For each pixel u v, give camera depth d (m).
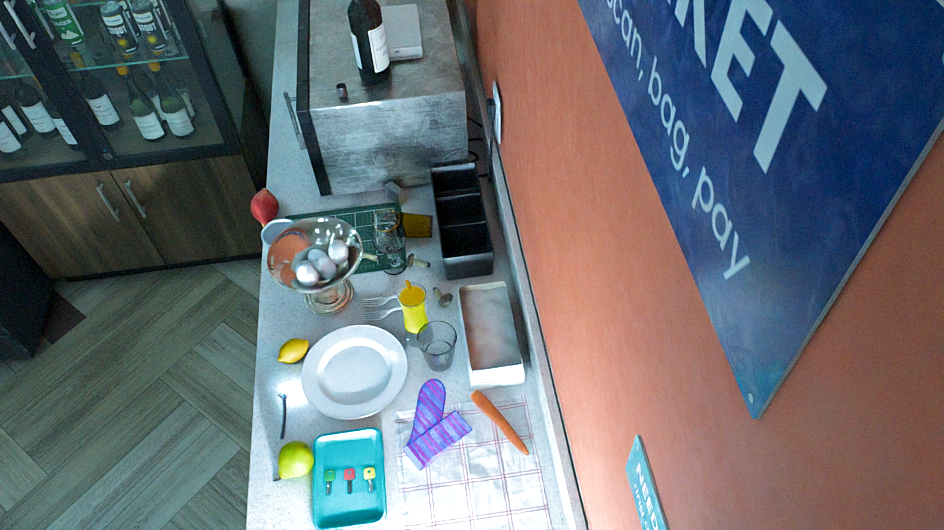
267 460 1.423
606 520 1.059
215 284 2.857
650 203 0.658
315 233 1.606
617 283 0.815
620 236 0.776
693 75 0.512
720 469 0.570
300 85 1.691
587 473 1.165
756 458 0.499
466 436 1.437
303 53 1.770
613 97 0.733
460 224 1.683
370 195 1.870
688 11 0.505
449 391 1.503
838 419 0.386
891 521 0.350
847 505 0.389
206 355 2.650
